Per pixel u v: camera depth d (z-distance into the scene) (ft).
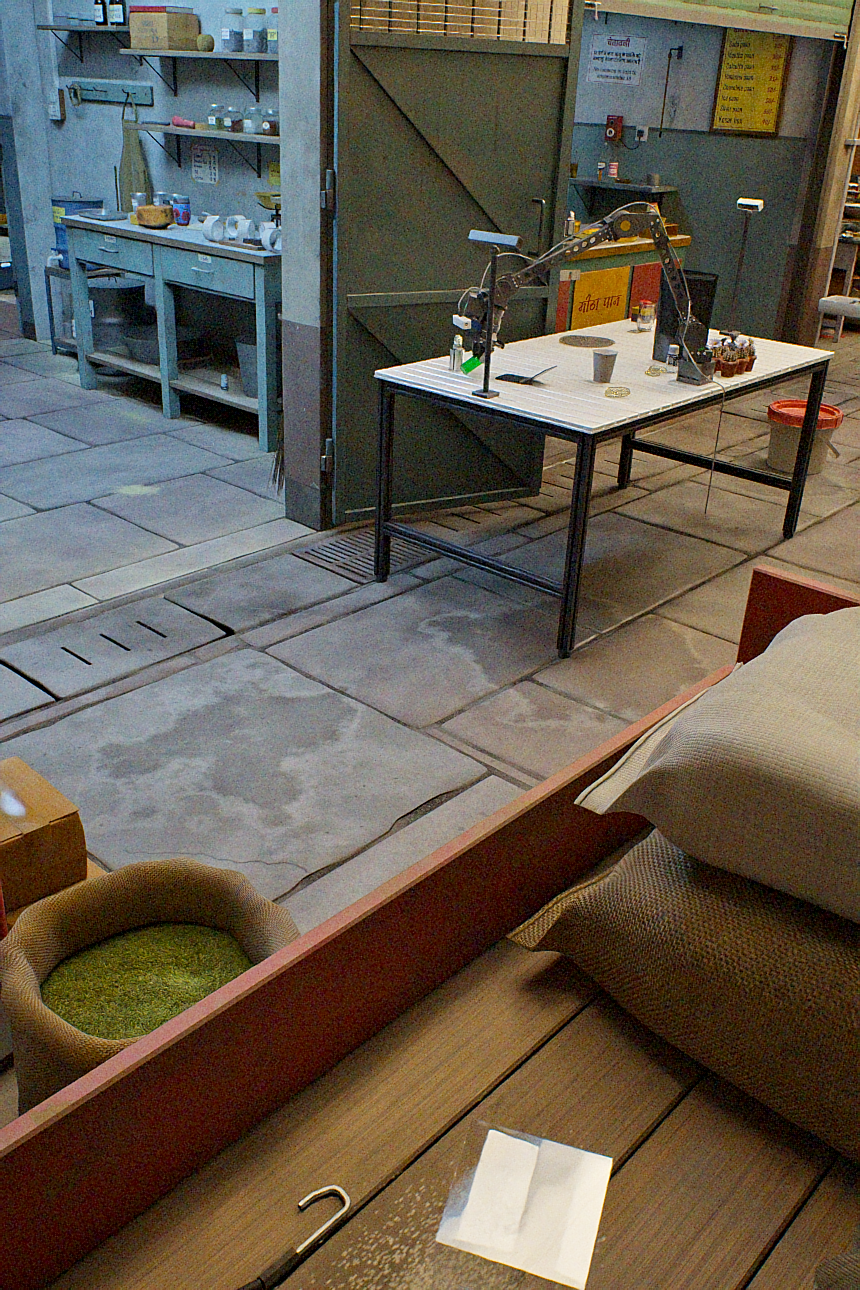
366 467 13.834
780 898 3.359
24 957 5.099
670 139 23.006
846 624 3.890
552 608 12.230
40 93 21.175
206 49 17.281
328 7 11.533
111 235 17.645
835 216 21.665
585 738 9.822
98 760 9.183
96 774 9.001
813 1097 3.180
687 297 12.193
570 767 4.138
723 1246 3.026
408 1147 3.265
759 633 4.803
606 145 23.635
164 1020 5.162
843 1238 3.061
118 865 7.989
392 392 11.616
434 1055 3.576
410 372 11.671
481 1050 3.603
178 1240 2.976
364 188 12.386
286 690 10.354
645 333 14.053
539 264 11.119
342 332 12.876
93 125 20.437
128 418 18.063
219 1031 3.028
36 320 22.592
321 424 13.411
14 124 21.003
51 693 11.231
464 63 12.331
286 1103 3.386
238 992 3.060
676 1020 3.429
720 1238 3.047
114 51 19.422
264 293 15.699
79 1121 2.737
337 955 3.326
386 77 12.002
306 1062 3.391
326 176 12.152
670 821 3.450
